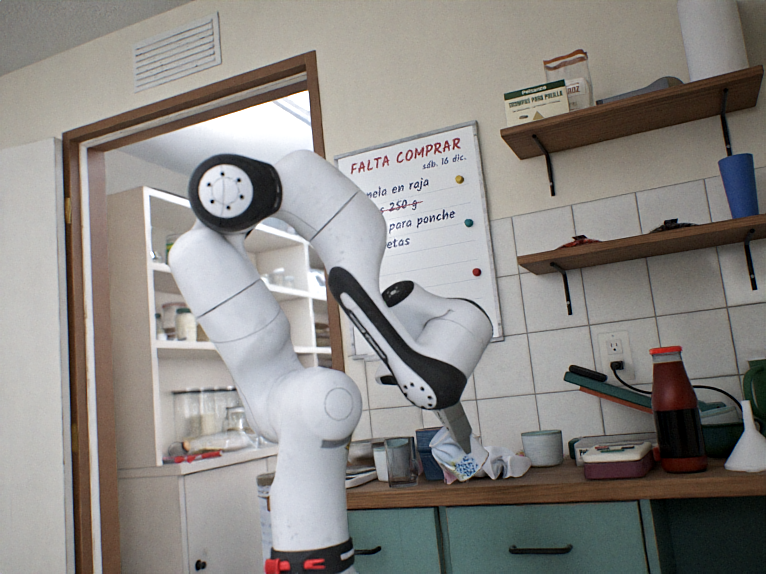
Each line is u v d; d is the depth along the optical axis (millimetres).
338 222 966
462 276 1791
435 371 955
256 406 1019
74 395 2302
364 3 2009
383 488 1392
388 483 1463
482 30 1851
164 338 3162
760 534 1466
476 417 1747
